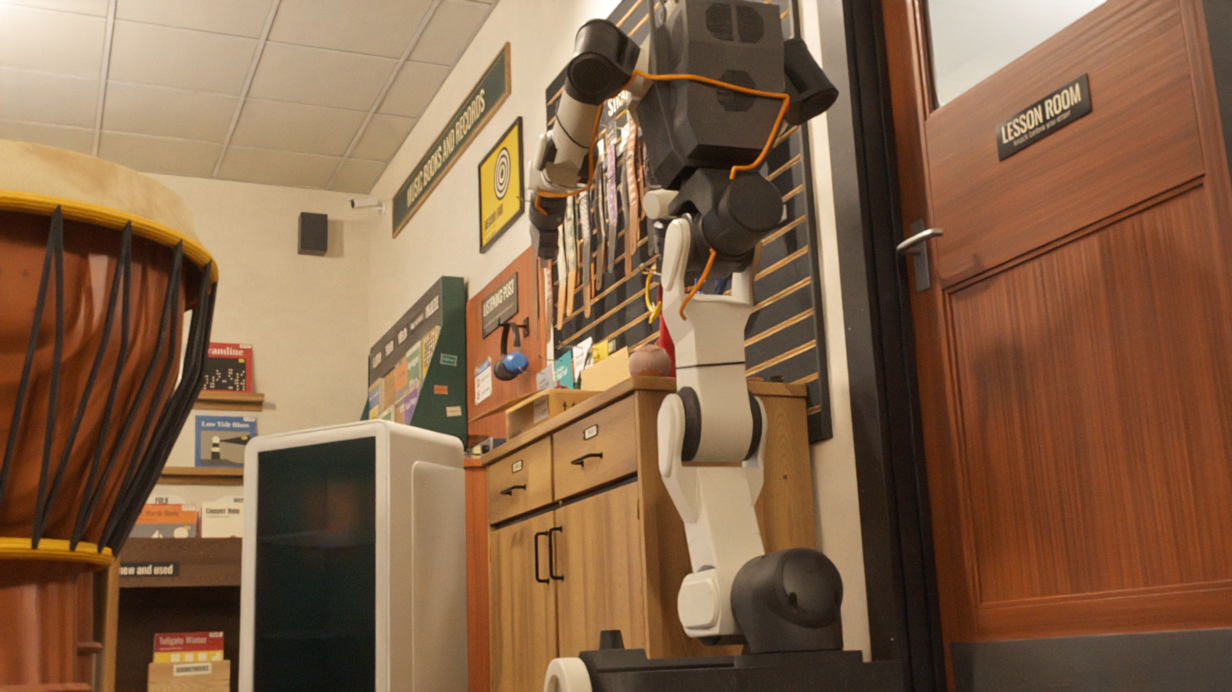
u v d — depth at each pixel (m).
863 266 2.916
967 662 2.667
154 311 0.852
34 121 6.577
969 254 2.736
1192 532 2.181
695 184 2.533
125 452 0.848
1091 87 2.437
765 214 2.414
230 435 7.105
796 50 2.752
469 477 4.601
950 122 2.819
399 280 6.947
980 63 5.592
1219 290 2.158
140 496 0.863
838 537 2.992
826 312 3.090
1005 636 2.570
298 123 6.736
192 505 6.598
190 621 6.803
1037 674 2.480
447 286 5.732
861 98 3.005
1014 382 2.604
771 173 3.327
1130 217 2.346
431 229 6.408
